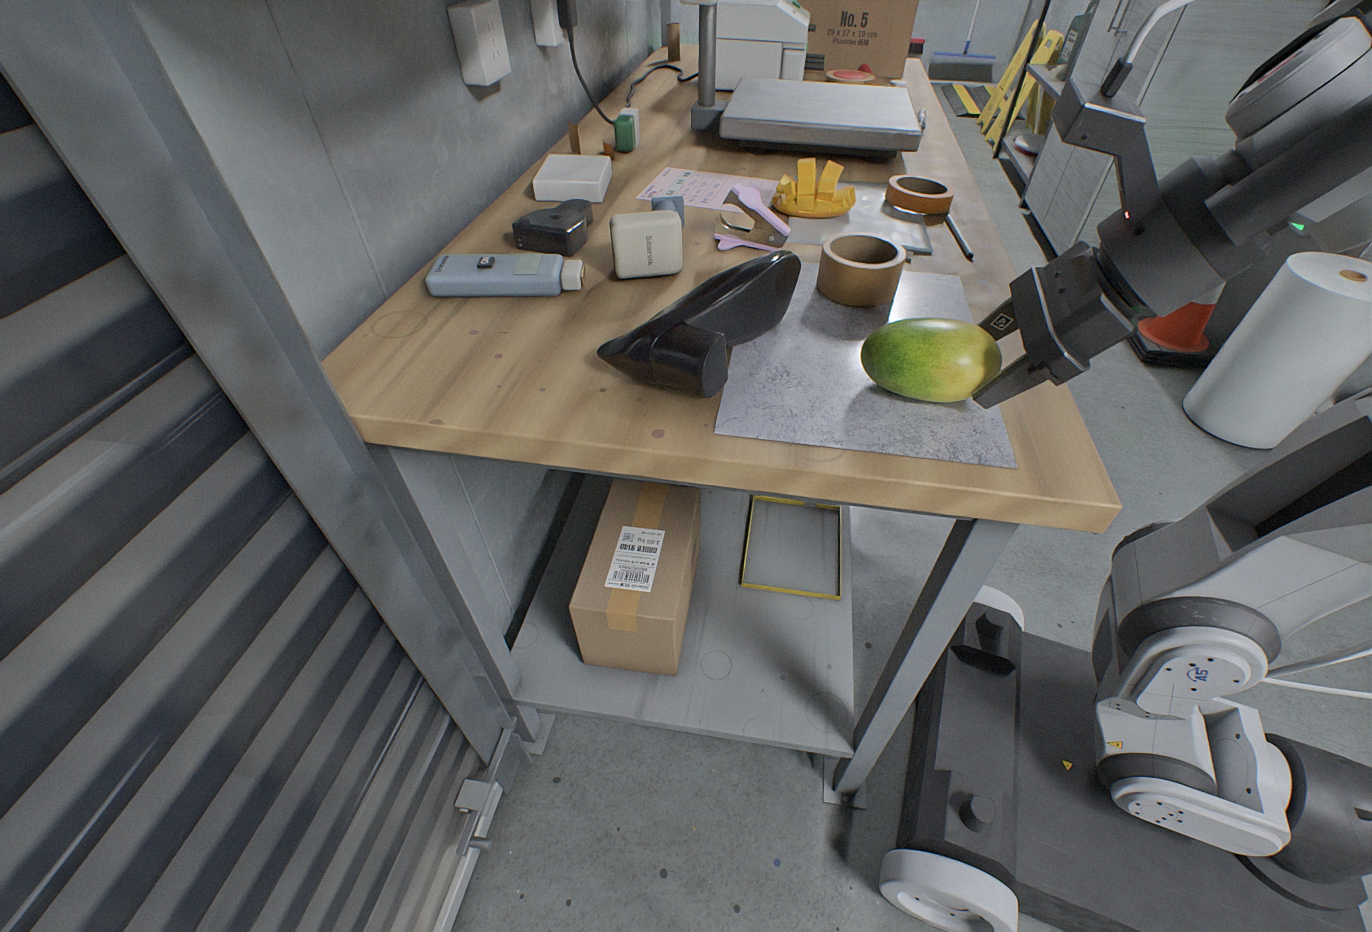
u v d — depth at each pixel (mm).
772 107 1047
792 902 997
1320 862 831
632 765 1143
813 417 546
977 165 3658
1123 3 2316
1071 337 466
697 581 1204
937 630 692
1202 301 2056
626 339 539
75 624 382
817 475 503
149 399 414
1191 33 1992
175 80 445
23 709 355
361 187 647
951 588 633
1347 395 2009
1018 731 1027
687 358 516
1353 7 472
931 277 748
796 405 558
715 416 546
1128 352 2217
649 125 1173
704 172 993
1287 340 1642
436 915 920
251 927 560
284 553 536
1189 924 850
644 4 1587
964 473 502
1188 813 824
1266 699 1272
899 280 694
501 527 1104
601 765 1142
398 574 675
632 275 711
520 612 1246
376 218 676
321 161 589
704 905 991
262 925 577
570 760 1147
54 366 349
